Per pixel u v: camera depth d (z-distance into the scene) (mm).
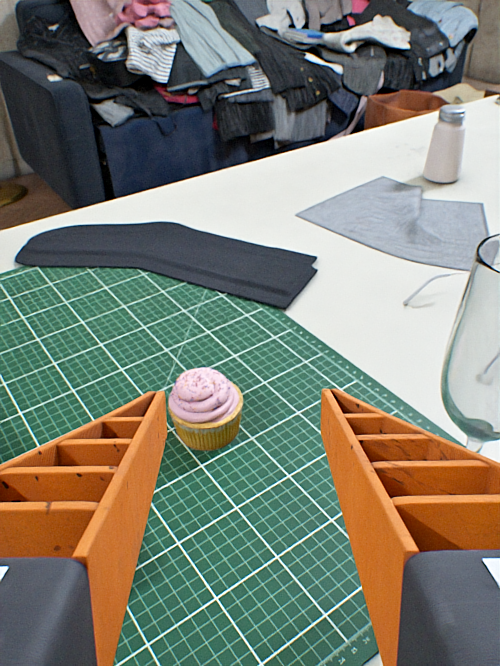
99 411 517
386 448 109
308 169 967
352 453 104
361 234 773
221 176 956
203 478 453
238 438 485
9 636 58
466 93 2986
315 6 3071
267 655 345
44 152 2439
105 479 96
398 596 73
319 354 571
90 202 2346
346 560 393
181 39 2385
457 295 650
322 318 624
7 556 85
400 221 792
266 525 417
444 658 57
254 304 645
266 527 416
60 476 96
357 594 374
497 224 784
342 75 2714
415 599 66
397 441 109
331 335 600
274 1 2997
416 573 68
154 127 2329
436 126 865
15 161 2977
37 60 2601
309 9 3067
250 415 507
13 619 60
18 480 96
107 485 97
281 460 465
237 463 464
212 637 355
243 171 970
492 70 4079
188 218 834
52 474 96
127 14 2384
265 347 583
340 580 382
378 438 109
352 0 3150
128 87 2368
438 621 61
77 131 2177
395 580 75
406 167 959
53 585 66
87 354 584
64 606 64
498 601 62
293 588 378
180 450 477
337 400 140
